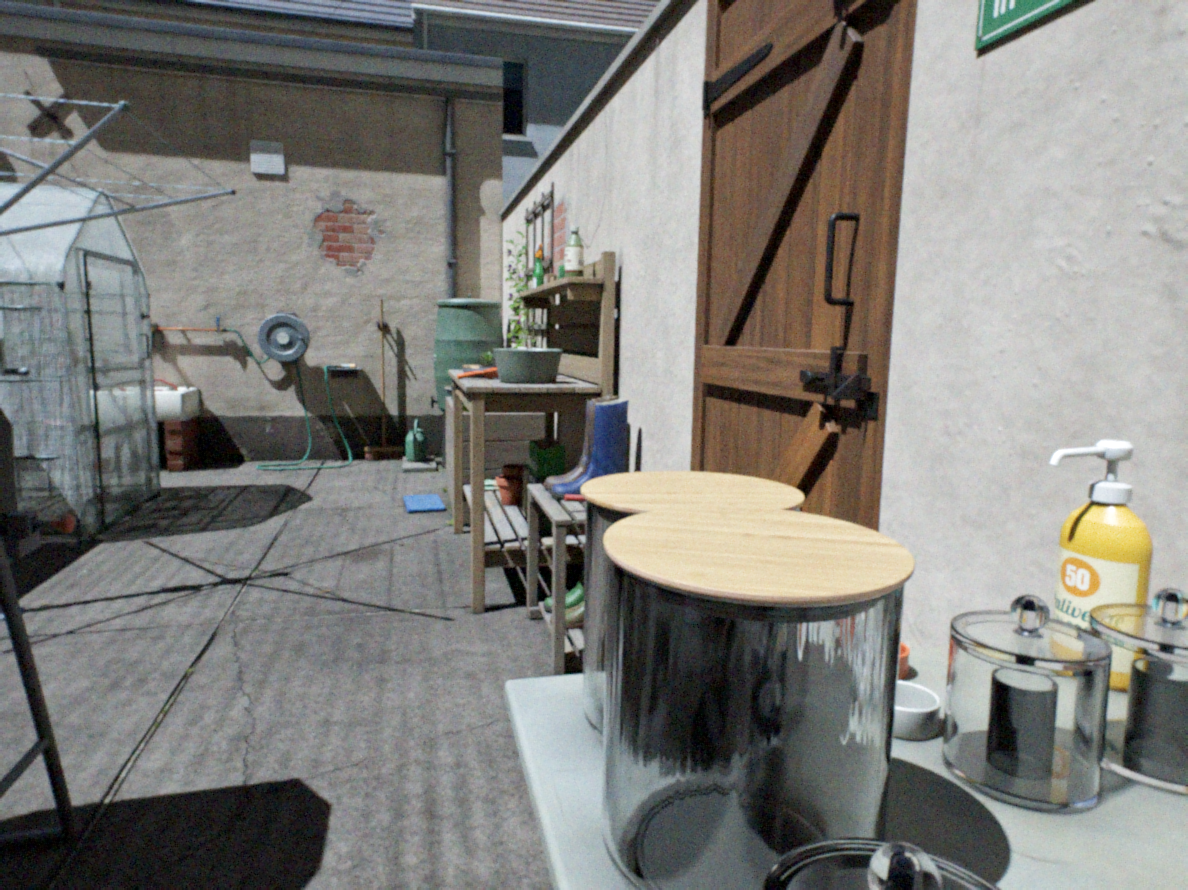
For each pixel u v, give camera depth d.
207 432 6.382
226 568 3.599
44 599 3.173
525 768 0.607
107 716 2.236
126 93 5.963
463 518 4.409
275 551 3.876
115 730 2.160
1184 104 0.851
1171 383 0.864
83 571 3.533
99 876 1.604
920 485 1.275
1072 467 0.989
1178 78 0.858
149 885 1.573
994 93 1.113
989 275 1.122
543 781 0.576
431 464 6.210
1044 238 1.028
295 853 1.665
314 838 1.710
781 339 1.763
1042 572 1.037
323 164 6.313
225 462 6.405
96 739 2.116
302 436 6.544
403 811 1.809
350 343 6.532
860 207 1.454
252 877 1.595
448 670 2.546
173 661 2.597
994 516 1.118
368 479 5.770
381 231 6.472
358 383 6.587
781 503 0.580
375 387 6.621
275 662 2.597
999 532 1.109
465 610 3.092
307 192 6.313
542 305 4.206
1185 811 0.564
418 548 3.966
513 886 1.572
